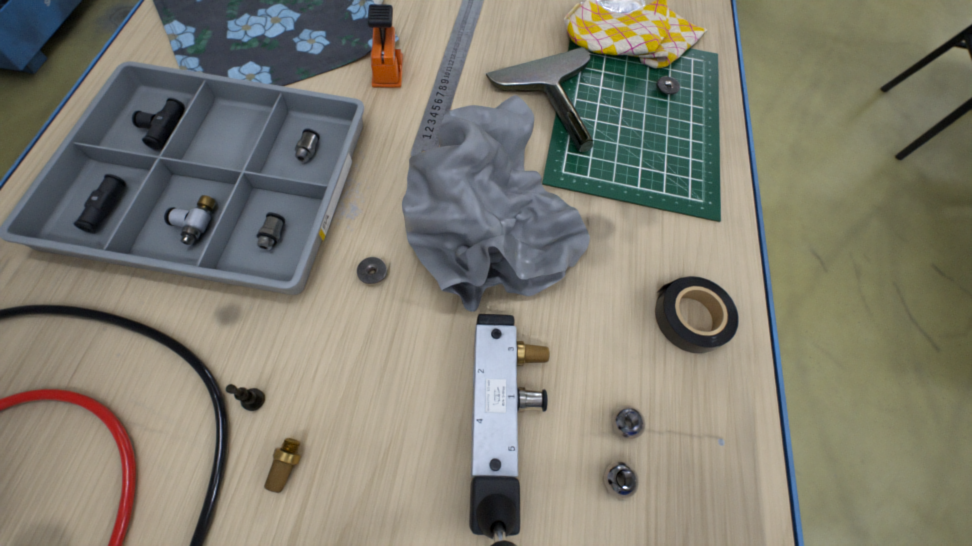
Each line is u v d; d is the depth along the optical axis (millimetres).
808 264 1472
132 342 371
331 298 397
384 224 432
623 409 354
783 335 1361
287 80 501
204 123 467
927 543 1142
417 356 380
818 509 1162
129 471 325
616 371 384
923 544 1141
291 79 502
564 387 376
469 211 374
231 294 394
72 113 467
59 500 321
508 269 417
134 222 402
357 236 425
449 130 394
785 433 372
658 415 371
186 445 341
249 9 546
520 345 368
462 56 533
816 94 1812
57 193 412
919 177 1657
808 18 2016
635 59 545
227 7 545
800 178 1623
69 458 333
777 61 1883
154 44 515
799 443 1229
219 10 542
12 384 352
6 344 365
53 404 348
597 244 436
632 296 415
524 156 477
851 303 1420
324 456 343
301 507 328
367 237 425
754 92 1797
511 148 444
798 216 1551
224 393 358
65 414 345
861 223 1554
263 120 473
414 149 471
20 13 1528
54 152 445
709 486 350
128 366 363
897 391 1307
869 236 1533
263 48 520
